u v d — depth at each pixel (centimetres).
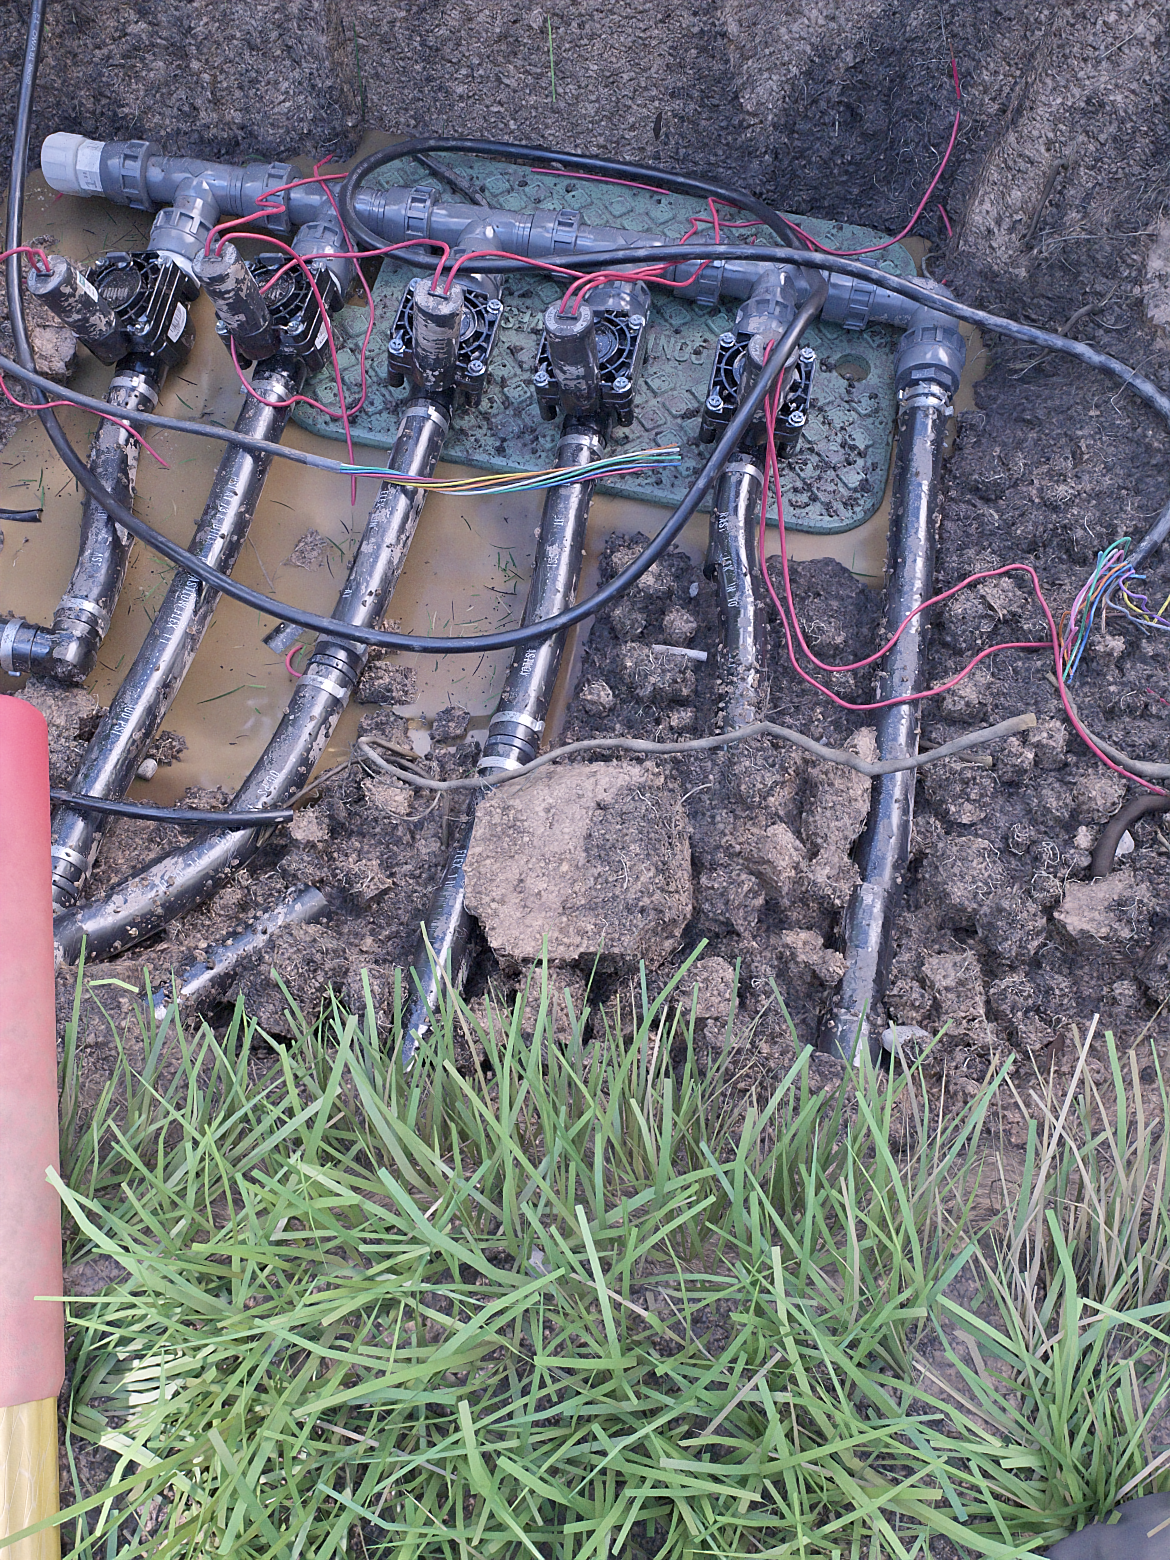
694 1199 41.1
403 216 91.2
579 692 81.3
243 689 81.6
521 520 87.2
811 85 92.4
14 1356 35.8
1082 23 80.9
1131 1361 37.1
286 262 85.3
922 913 70.1
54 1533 35.3
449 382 83.0
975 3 87.1
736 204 95.7
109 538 82.0
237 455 82.5
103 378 91.8
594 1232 38.7
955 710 76.4
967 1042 62.0
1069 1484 37.0
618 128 97.4
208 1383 37.0
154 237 91.0
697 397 90.2
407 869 73.3
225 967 62.4
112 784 71.6
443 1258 39.8
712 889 67.0
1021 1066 60.8
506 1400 38.2
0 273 93.1
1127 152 82.0
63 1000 58.4
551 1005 62.0
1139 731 74.1
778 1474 36.3
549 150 99.2
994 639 81.0
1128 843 70.6
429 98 98.8
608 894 63.9
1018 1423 38.2
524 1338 39.3
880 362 92.1
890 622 78.4
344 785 75.7
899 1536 37.3
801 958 65.5
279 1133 40.1
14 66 94.0
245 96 98.2
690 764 73.4
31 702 77.4
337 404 89.8
